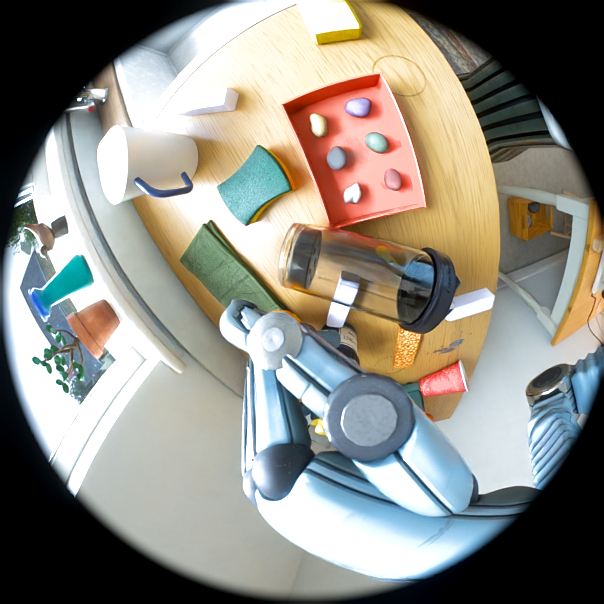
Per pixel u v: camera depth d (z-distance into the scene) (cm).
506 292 75.9
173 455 19.9
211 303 34.9
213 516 16.7
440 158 12.7
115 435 12.5
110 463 8.6
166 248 28.8
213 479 23.5
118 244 20.7
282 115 13.7
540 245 57.5
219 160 17.9
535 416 6.0
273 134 15.3
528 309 55.7
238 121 14.4
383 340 30.4
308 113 13.0
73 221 11.3
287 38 5.9
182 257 27.0
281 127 14.6
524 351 44.9
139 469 12.5
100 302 19.7
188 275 31.7
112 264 20.4
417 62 5.5
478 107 11.0
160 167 12.9
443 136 10.9
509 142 10.7
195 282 32.3
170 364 26.4
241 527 18.9
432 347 29.0
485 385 51.0
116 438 12.3
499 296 78.5
